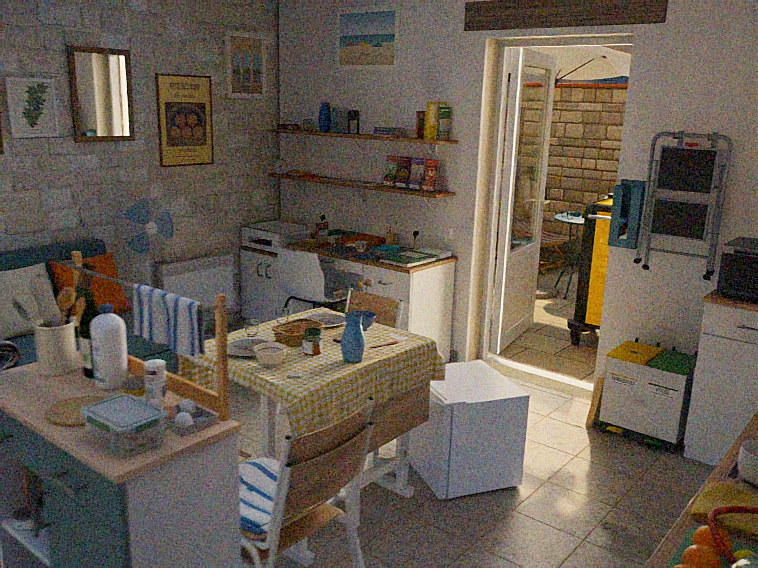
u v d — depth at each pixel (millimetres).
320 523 2265
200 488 1833
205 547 1885
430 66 4656
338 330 3193
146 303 1944
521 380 4657
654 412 3741
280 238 5248
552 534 3000
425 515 3111
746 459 1671
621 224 3959
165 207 4974
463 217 4710
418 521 3065
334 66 5176
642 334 4083
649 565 1383
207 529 1879
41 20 4088
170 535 1783
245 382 2667
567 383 4627
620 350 3904
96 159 4507
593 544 2942
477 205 4653
